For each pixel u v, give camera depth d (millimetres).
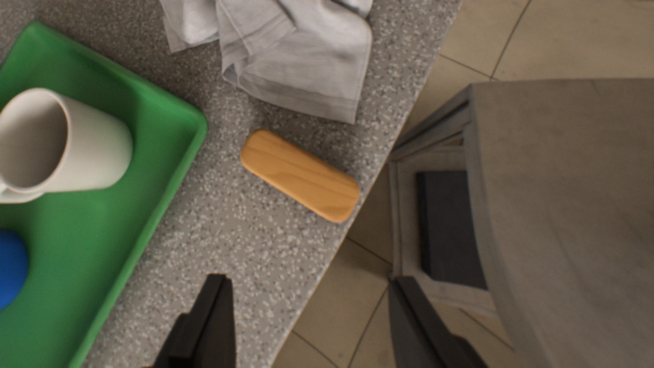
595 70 1037
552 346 316
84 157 277
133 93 363
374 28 322
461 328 950
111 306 287
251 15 349
